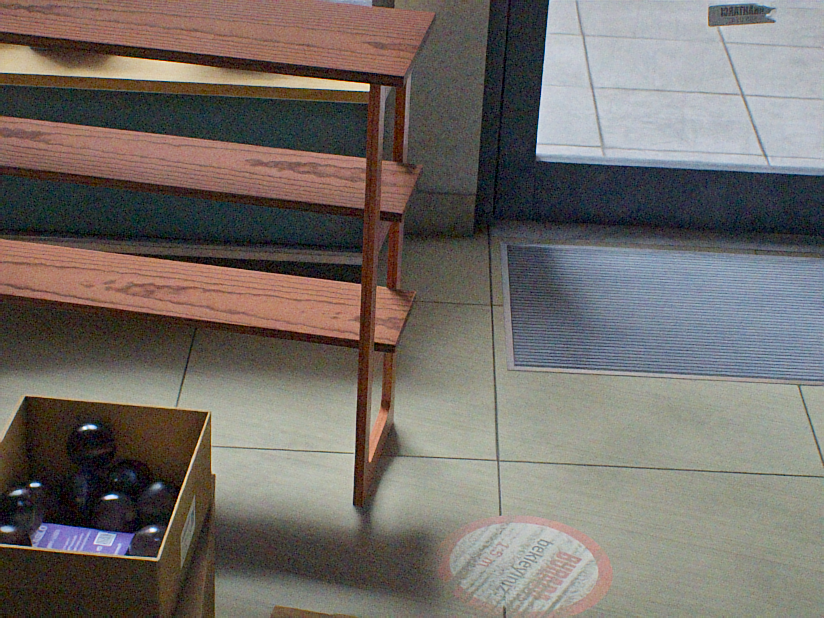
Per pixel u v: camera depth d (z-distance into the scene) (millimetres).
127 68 3740
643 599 3061
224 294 3276
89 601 2377
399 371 3673
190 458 2690
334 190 3099
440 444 3447
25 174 3122
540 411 3566
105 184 3104
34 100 3756
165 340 3735
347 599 3022
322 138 3785
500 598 3043
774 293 4043
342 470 3353
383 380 3421
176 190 3086
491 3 4021
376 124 2918
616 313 3926
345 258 3885
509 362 3722
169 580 2423
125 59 3783
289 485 3303
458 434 3480
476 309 3914
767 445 3499
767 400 3644
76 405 2664
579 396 3622
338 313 3235
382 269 4055
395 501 3275
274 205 3067
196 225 3881
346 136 3782
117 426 2675
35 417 2680
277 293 3289
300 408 3533
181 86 3698
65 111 3766
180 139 3253
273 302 3259
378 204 3011
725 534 3236
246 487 3291
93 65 3745
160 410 2656
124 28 2993
